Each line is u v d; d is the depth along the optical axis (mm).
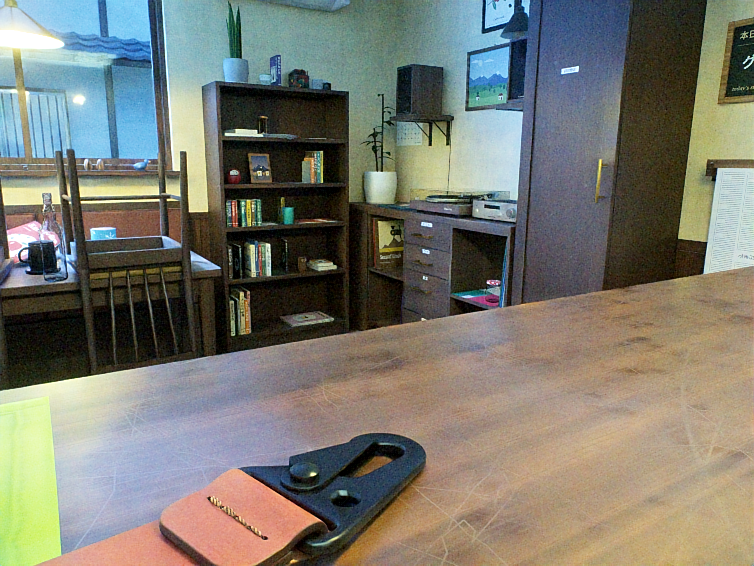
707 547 106
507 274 2504
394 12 3727
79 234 1841
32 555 100
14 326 2539
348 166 3448
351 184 3798
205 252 3371
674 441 146
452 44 3299
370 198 3653
